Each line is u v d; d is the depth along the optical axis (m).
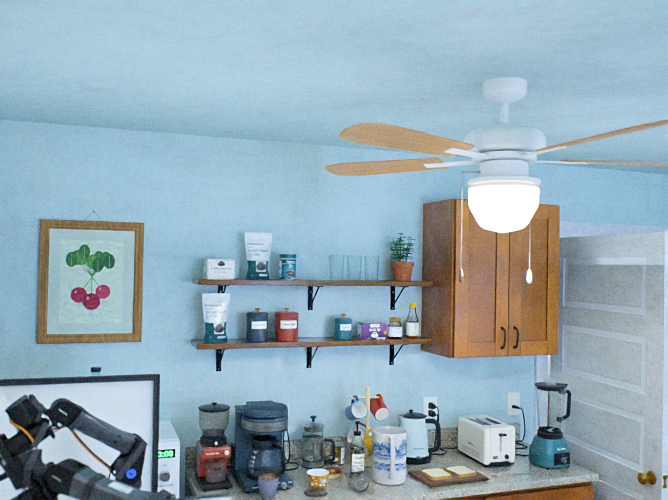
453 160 3.509
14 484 1.425
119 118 2.724
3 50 1.850
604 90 2.152
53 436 1.749
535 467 3.120
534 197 2.014
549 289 3.309
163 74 2.068
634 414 3.034
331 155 3.278
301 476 2.929
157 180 2.995
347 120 2.686
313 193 3.244
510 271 3.233
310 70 1.999
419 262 3.433
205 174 3.068
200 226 3.058
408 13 1.529
